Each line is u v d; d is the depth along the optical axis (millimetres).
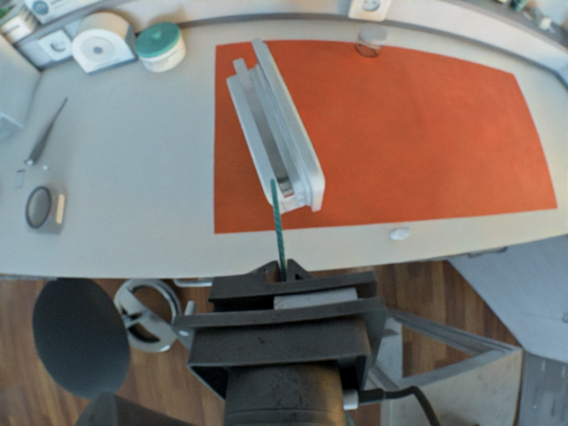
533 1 385
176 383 1036
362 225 395
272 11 442
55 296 540
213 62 438
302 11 446
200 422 1004
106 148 399
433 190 410
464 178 418
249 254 380
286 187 257
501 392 364
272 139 254
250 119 289
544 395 831
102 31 331
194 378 1047
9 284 1046
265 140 254
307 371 99
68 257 362
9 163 385
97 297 574
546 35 388
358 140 419
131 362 1039
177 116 414
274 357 100
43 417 905
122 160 396
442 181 414
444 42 484
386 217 398
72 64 434
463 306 1158
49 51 375
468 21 423
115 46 376
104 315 560
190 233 381
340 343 101
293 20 467
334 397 95
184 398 1024
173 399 1019
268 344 106
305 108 425
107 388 525
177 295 1114
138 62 435
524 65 502
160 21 419
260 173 279
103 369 520
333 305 114
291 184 255
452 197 410
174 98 421
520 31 404
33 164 378
